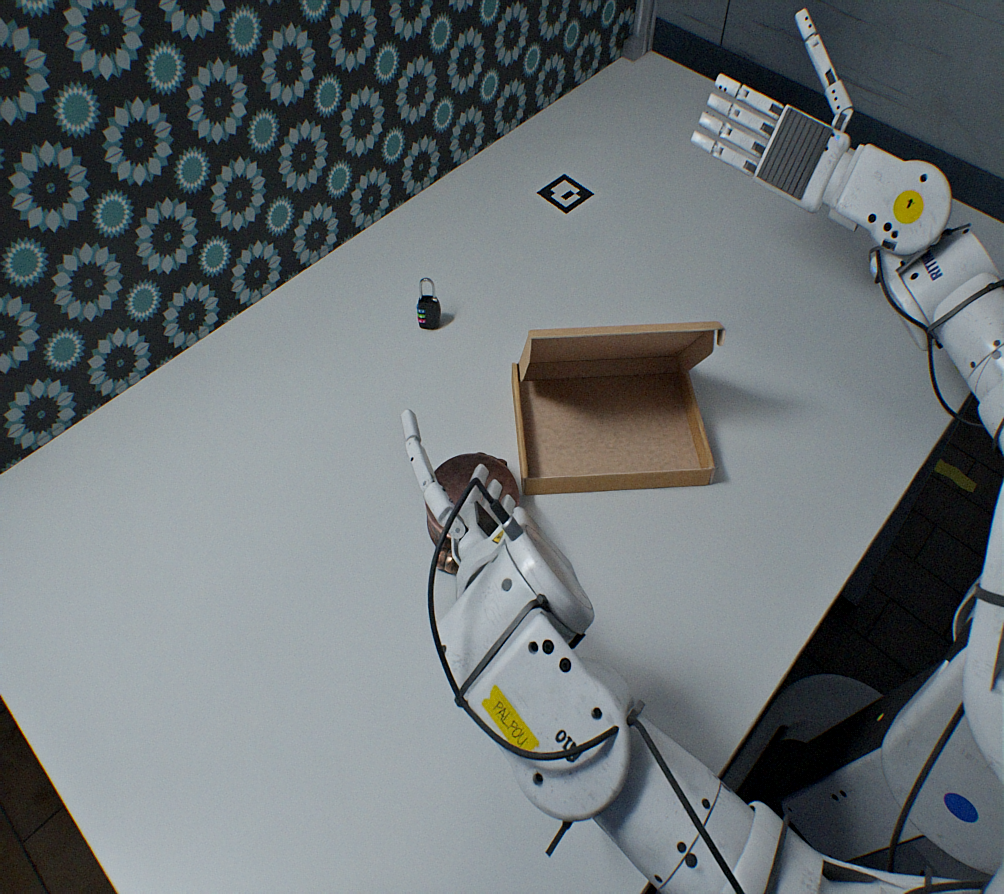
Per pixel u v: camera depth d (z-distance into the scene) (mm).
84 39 798
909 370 1056
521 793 740
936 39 2313
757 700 794
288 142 1039
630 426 994
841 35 2495
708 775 540
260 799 734
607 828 533
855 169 876
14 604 846
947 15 2266
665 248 1196
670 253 1190
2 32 743
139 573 869
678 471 924
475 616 560
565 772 517
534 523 629
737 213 1247
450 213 1240
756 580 872
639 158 1330
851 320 1110
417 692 795
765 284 1152
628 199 1265
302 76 1010
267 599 853
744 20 2694
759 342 1083
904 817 542
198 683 798
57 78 796
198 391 1022
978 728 421
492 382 1036
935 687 705
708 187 1285
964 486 2000
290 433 984
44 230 854
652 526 911
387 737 769
